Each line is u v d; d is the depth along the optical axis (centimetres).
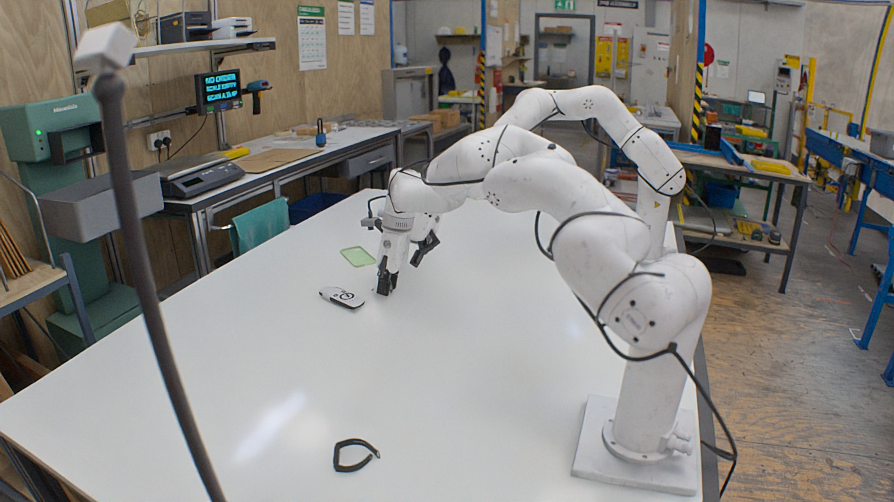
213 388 89.6
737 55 699.0
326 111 326.1
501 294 126.6
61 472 64.6
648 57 721.1
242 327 111.0
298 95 294.8
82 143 129.3
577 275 62.0
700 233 289.6
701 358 98.6
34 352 146.8
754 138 303.6
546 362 99.0
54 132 114.6
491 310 119.0
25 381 120.3
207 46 171.6
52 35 140.9
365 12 346.1
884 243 368.1
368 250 154.0
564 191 69.5
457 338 107.7
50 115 116.4
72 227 112.7
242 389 89.9
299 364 98.2
